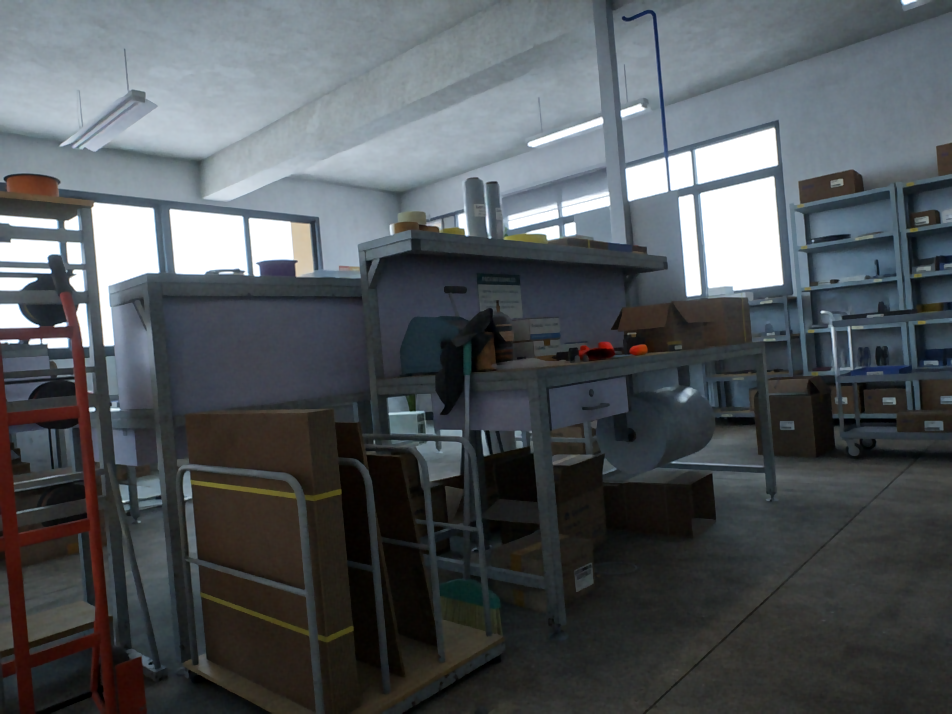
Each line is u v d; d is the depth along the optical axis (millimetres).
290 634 1635
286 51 5027
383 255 2417
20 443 6062
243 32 4692
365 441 3481
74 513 2054
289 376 2347
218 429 1808
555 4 4276
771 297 5969
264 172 6651
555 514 2021
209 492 1863
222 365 2168
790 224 6209
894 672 1659
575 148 7673
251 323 2252
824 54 5937
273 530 1656
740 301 3333
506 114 6771
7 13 4205
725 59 5878
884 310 5570
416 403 9631
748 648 1850
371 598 1753
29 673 1508
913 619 1939
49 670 2107
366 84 5514
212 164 7235
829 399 4638
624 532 3075
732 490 3705
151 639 1995
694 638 1940
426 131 7071
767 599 2173
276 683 1692
